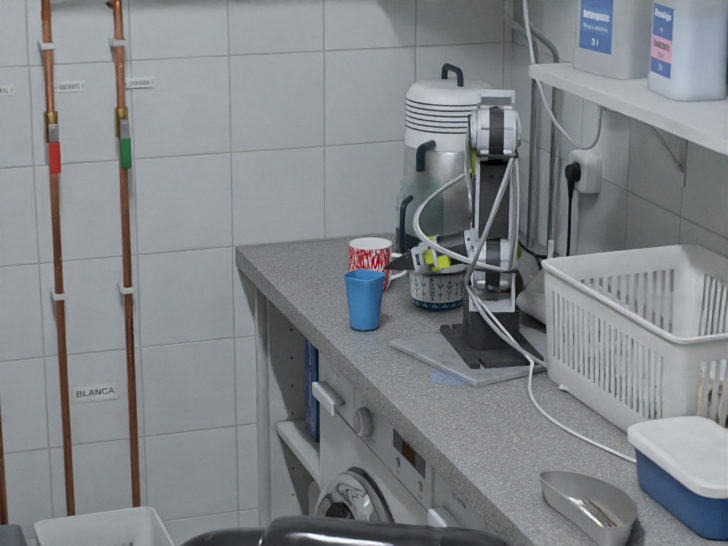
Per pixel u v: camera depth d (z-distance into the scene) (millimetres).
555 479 2326
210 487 3691
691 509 2214
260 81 3477
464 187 3393
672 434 2339
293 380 3640
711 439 2322
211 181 3501
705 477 2195
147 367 3566
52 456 3548
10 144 3340
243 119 3487
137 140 3424
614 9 2809
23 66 3307
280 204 3566
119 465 3605
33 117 3340
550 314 2744
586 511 2262
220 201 3519
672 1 2621
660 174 3069
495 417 2622
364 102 3566
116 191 3439
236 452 3690
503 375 2776
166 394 3597
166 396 3598
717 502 2173
